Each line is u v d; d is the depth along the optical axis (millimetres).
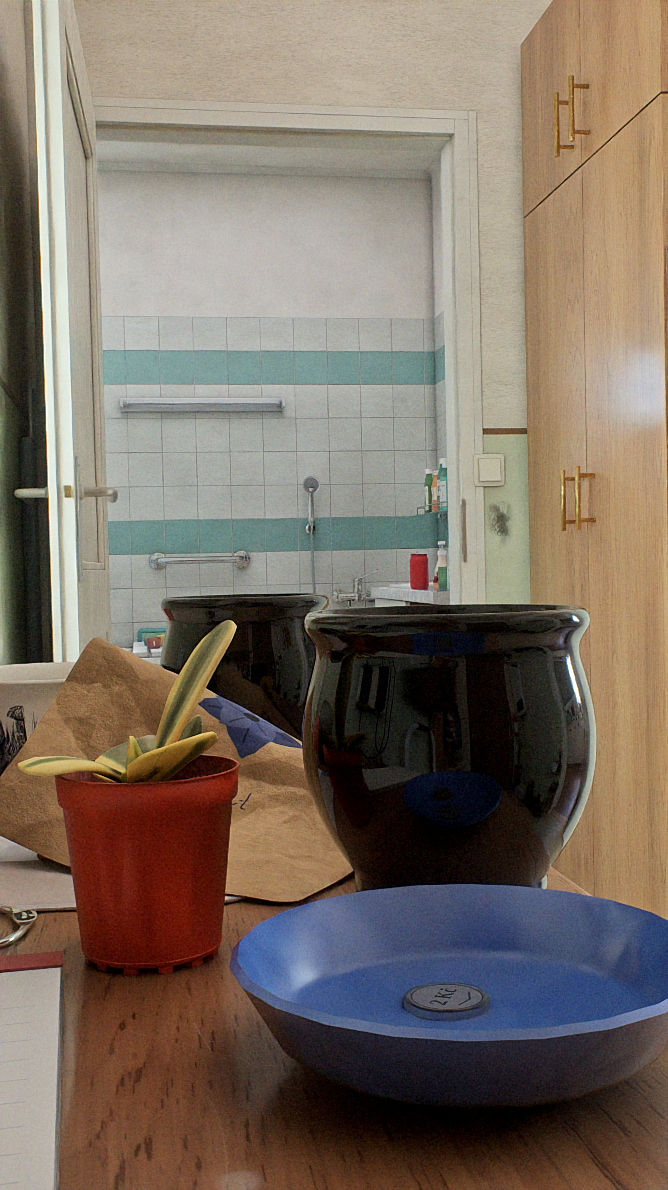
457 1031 232
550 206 2864
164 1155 241
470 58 3072
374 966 320
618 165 2462
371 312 5577
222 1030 305
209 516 5482
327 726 368
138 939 346
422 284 5612
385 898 333
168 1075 279
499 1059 233
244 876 436
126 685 504
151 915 345
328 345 5548
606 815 2625
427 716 349
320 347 5542
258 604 619
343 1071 248
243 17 2979
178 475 5455
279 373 5516
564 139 2760
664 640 2309
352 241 5554
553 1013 298
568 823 369
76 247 2420
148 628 5391
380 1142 244
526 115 3017
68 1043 300
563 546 2841
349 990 308
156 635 5067
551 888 430
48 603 2682
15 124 2562
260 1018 313
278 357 5513
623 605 2499
